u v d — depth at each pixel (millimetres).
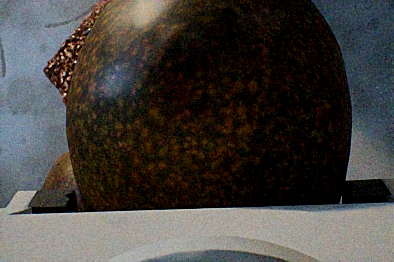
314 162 205
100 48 209
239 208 182
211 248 121
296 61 202
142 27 201
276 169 200
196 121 194
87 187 216
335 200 220
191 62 194
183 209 184
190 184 199
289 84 199
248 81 195
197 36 195
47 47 632
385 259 152
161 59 195
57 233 170
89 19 603
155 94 195
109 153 203
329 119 206
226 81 193
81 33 606
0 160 636
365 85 516
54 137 617
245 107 195
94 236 168
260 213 177
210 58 194
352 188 223
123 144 200
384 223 169
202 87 193
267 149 197
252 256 120
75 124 213
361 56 520
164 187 200
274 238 163
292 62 201
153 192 201
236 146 196
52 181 525
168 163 197
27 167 624
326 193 213
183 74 193
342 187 223
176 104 193
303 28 209
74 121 214
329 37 216
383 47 514
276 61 198
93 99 205
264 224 171
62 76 606
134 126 197
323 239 162
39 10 640
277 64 198
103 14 220
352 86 520
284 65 199
